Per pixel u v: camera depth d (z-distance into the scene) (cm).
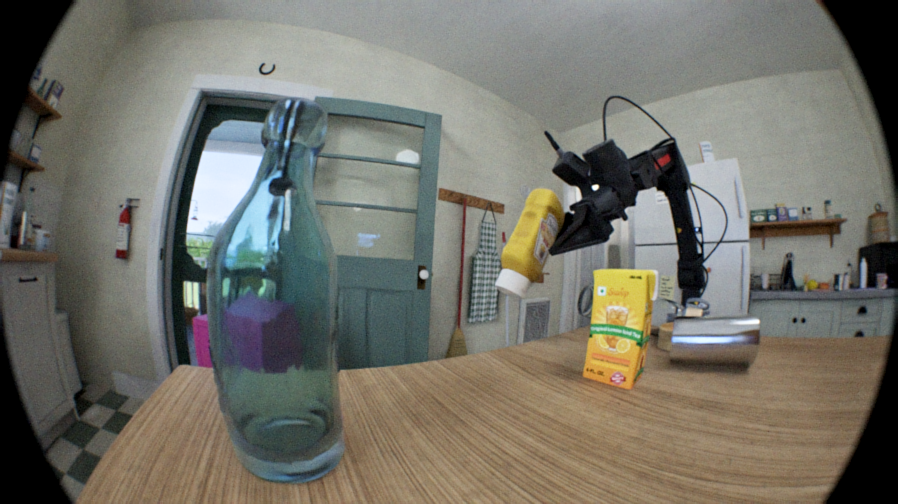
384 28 140.0
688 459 6.4
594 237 32.7
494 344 213.4
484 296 201.5
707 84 116.4
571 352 28.5
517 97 223.6
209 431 7.5
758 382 9.3
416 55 172.8
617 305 18.8
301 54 126.9
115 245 62.5
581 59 152.9
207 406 9.4
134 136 64.7
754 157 95.1
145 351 71.9
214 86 94.5
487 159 213.7
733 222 83.1
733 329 13.8
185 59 76.8
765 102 70.8
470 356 27.8
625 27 104.9
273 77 118.6
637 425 11.2
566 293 265.4
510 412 15.4
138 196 73.0
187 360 100.2
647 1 74.5
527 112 248.0
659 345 25.7
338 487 7.3
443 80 191.1
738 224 80.3
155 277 81.0
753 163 97.0
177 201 100.0
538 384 19.9
